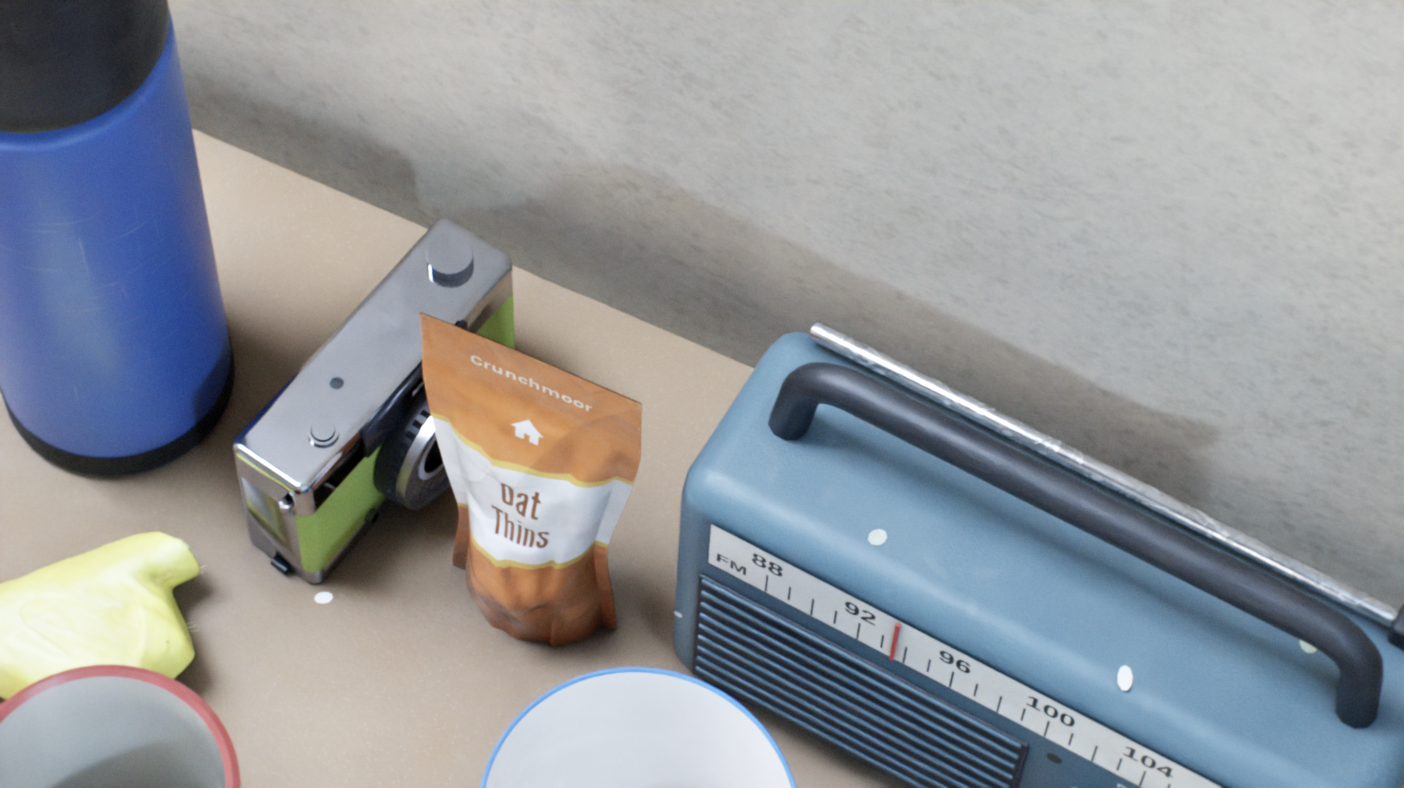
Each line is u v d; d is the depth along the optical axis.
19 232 0.946
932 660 0.935
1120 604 0.921
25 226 0.942
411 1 1.065
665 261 1.126
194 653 1.026
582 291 1.168
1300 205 0.941
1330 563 1.090
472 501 1.003
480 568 1.017
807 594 0.944
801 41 0.986
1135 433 1.079
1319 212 0.939
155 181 0.950
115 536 1.064
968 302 1.061
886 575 0.925
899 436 0.907
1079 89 0.943
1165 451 1.080
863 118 1.004
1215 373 1.030
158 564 1.030
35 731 0.950
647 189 1.093
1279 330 0.995
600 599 1.040
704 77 1.024
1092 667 0.911
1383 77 0.879
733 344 1.151
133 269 0.974
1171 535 0.887
